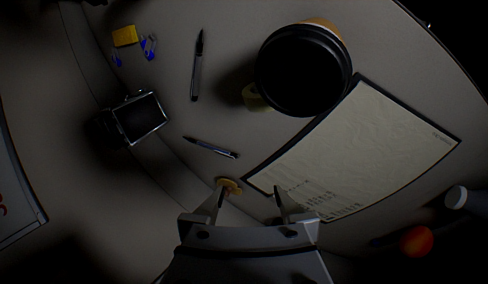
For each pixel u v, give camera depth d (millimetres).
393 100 163
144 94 328
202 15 276
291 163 224
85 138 274
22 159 111
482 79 533
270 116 239
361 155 177
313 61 106
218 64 271
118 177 248
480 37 569
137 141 260
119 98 412
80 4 568
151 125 301
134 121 280
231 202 306
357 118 181
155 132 394
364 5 179
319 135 203
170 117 348
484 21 553
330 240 190
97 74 423
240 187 277
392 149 157
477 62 572
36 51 332
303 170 215
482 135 84
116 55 432
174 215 232
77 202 132
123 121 263
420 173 128
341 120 190
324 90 104
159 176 298
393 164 153
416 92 151
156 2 325
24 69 266
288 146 226
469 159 87
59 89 317
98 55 472
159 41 331
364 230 156
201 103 297
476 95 105
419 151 137
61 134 236
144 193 248
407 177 138
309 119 214
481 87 530
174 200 268
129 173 272
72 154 219
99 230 108
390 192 147
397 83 163
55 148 197
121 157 295
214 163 306
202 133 308
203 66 285
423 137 137
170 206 249
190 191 299
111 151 292
